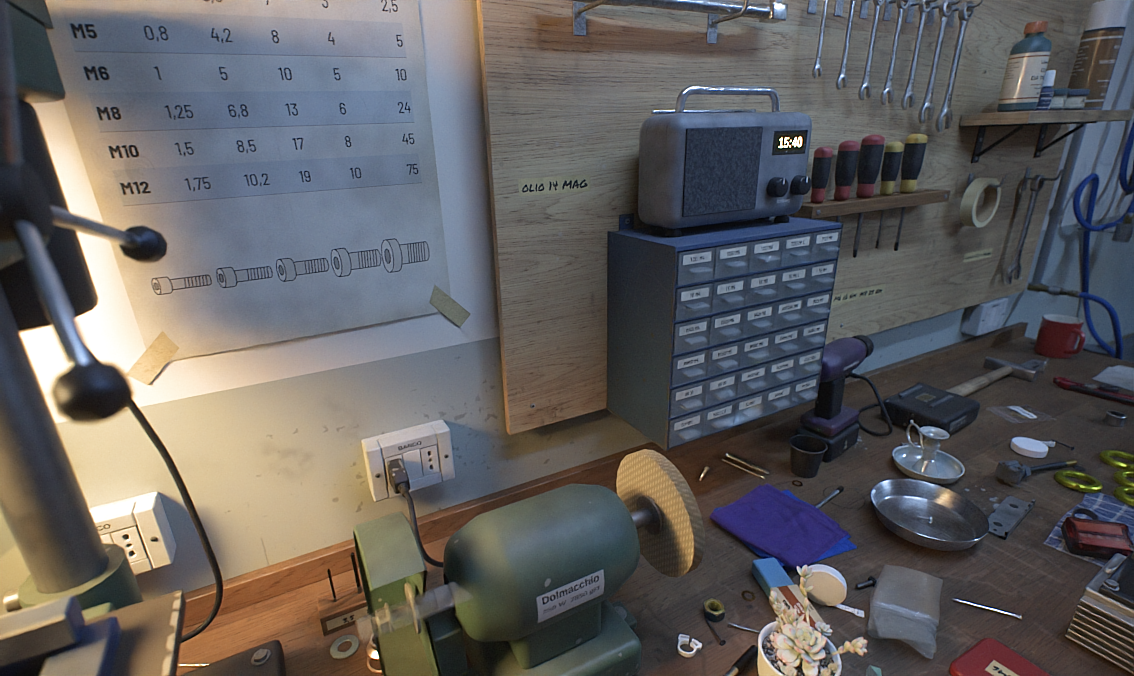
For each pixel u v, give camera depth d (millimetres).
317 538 767
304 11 578
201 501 681
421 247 710
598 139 752
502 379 830
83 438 603
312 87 601
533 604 521
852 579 740
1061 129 1307
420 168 681
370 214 669
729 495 920
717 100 824
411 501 681
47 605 376
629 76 746
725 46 802
